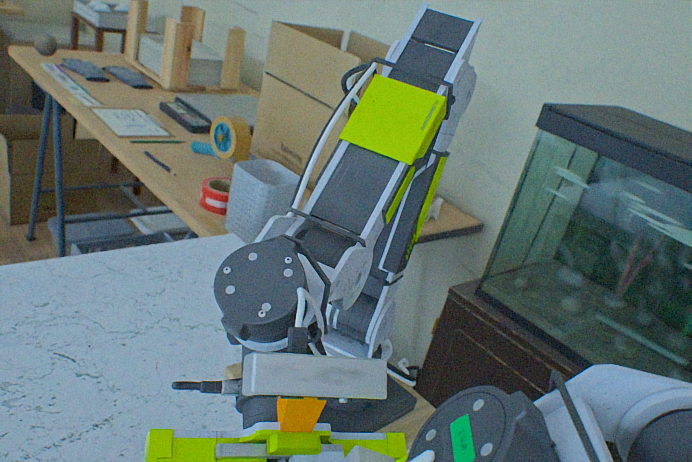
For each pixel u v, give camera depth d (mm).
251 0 2532
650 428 283
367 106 554
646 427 298
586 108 1289
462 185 1856
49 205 2652
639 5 1428
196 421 703
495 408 276
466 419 285
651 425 284
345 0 2132
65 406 678
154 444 399
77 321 810
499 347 1343
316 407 413
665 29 1393
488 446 262
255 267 421
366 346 729
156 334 824
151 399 717
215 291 413
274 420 423
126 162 1587
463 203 1860
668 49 1393
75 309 831
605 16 1488
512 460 253
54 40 2209
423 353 2050
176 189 1477
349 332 690
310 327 454
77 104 1847
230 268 422
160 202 3103
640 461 280
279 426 417
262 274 418
